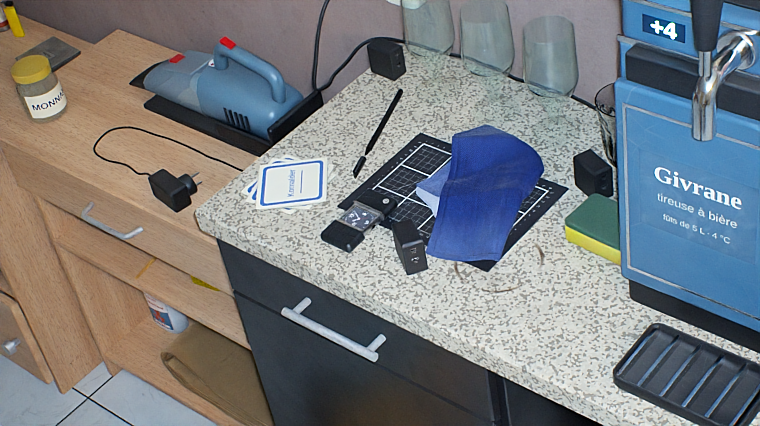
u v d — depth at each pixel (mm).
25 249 2526
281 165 1754
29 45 2567
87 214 2272
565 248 1560
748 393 1350
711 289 1350
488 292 1523
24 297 2566
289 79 2237
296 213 1683
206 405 2563
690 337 1401
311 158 1766
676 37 1195
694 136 1158
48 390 2763
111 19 2511
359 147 1769
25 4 2706
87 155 2189
